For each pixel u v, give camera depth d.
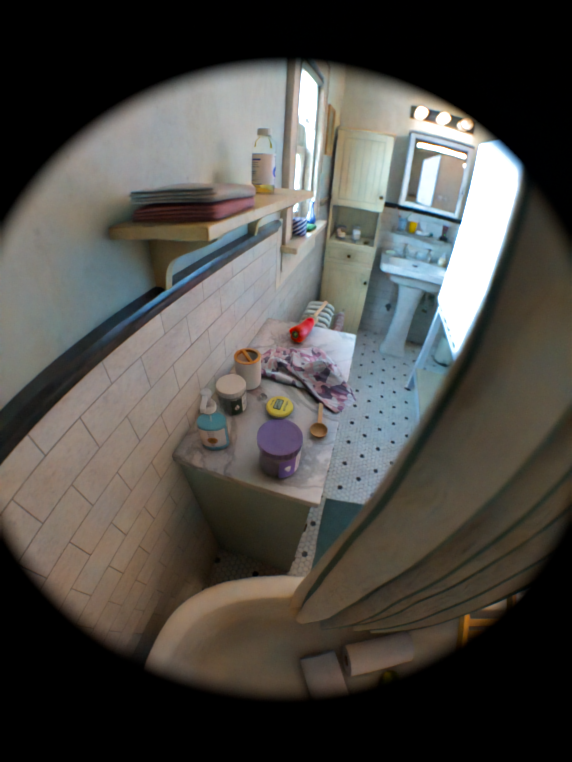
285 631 0.814
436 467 0.177
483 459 0.139
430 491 0.183
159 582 0.669
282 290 1.251
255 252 0.841
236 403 0.707
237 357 0.788
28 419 0.258
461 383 0.153
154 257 0.431
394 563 0.232
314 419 0.743
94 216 0.299
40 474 0.291
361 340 2.618
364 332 2.731
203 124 0.423
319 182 1.390
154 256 0.429
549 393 0.100
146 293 0.447
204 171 0.489
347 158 1.584
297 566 1.174
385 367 2.324
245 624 0.763
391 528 0.232
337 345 1.008
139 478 0.526
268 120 0.656
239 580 0.651
